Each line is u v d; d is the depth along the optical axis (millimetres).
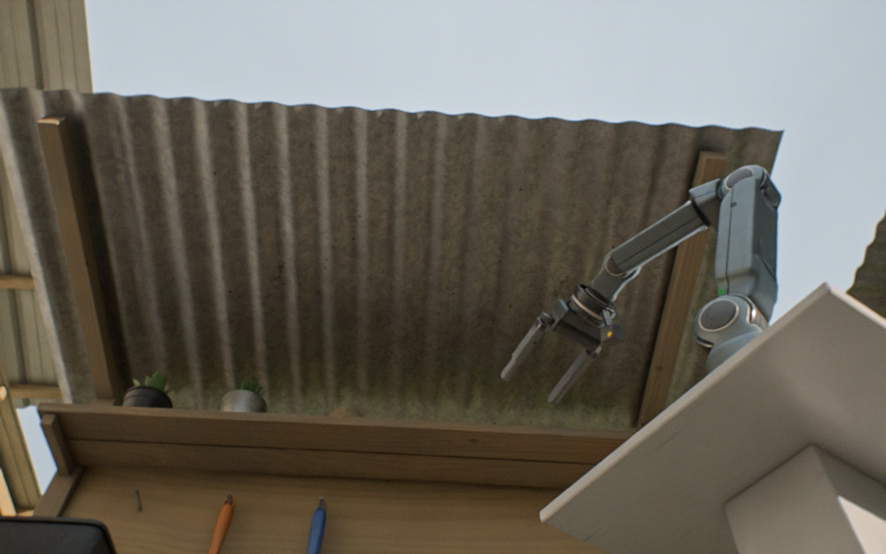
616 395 1763
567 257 1586
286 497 1551
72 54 3313
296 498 1550
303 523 1504
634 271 1081
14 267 3659
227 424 1487
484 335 1684
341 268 1598
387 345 1706
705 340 822
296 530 1490
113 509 1510
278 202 1538
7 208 3567
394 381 1746
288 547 1460
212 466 1563
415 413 1799
